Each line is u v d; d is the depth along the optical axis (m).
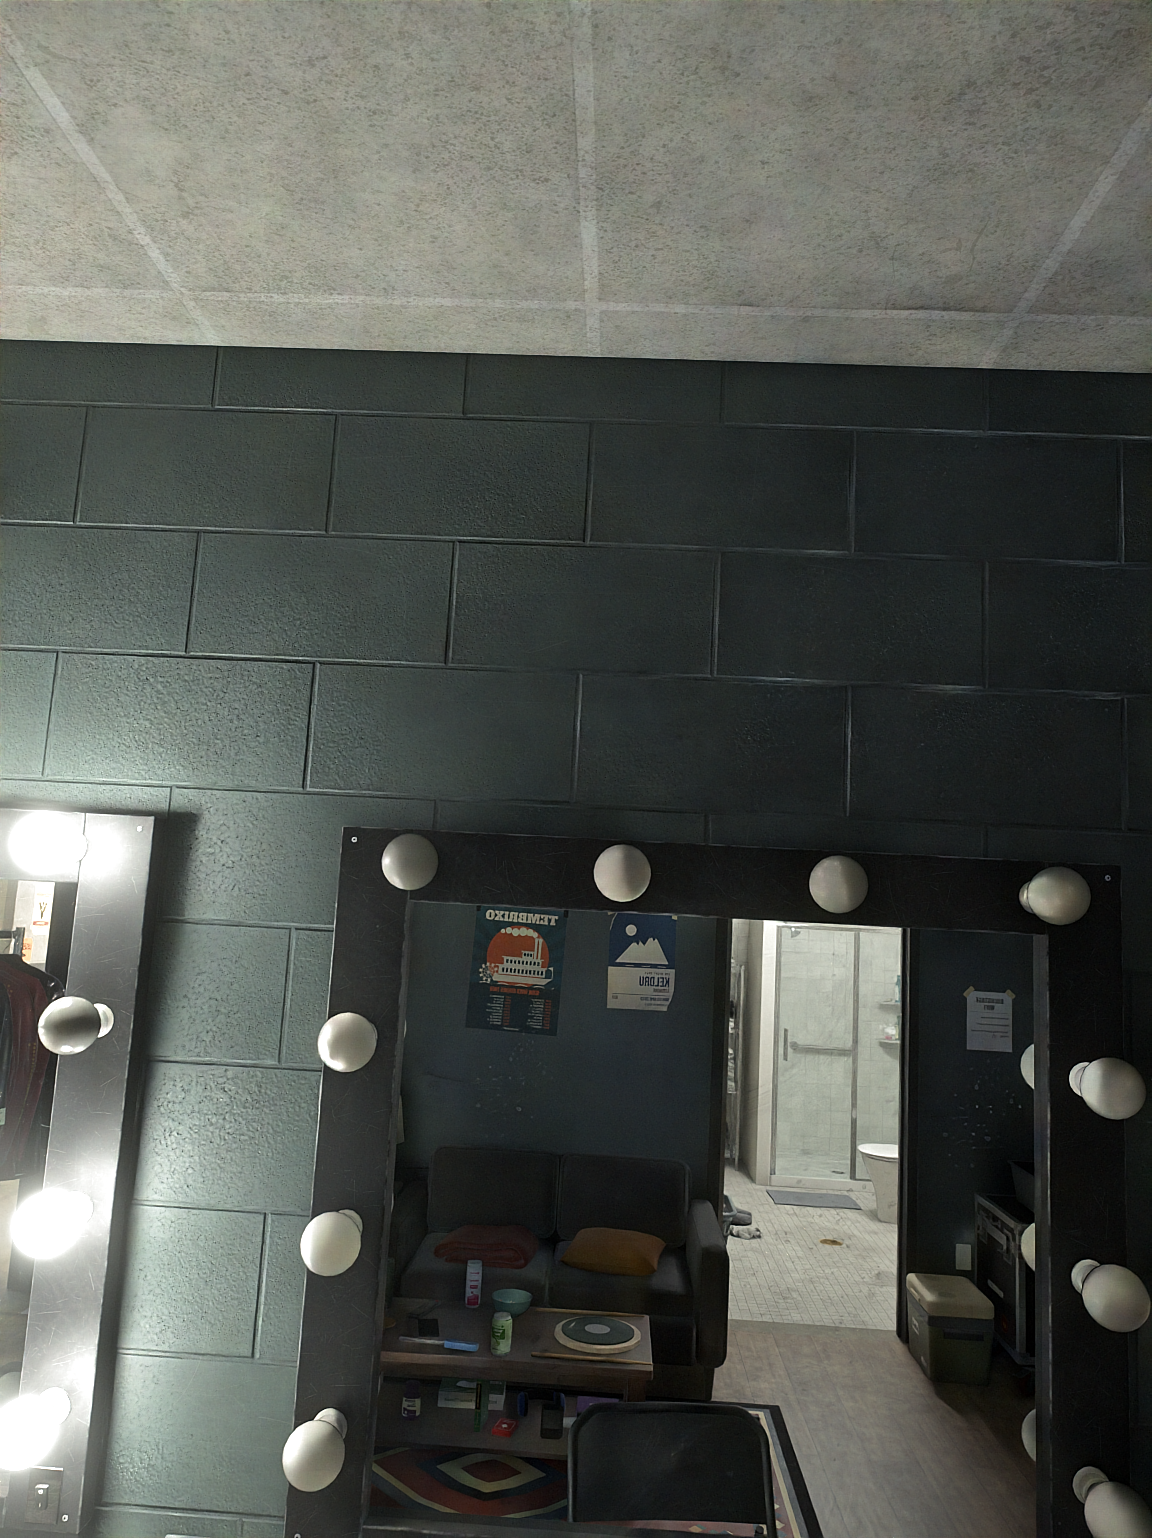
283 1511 1.525
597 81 1.180
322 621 1.706
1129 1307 1.364
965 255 1.442
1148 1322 1.515
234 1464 1.537
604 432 1.731
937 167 1.282
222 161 1.339
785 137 1.247
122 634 1.716
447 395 1.751
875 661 1.661
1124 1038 1.569
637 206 1.380
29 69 1.207
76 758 1.691
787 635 1.673
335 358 1.767
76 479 1.756
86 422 1.769
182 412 1.765
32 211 1.457
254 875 1.654
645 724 1.662
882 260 1.463
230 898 1.650
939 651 1.660
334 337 1.734
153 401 1.770
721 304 1.585
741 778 1.644
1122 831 1.611
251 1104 1.606
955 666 1.655
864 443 1.711
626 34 1.116
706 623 1.680
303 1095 1.605
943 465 1.701
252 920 1.644
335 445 1.746
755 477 1.710
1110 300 1.524
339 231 1.464
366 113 1.245
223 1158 1.596
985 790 1.627
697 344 1.697
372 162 1.326
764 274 1.508
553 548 1.707
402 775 1.666
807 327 1.633
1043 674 1.648
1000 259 1.447
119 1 1.109
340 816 1.661
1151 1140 1.548
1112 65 1.121
